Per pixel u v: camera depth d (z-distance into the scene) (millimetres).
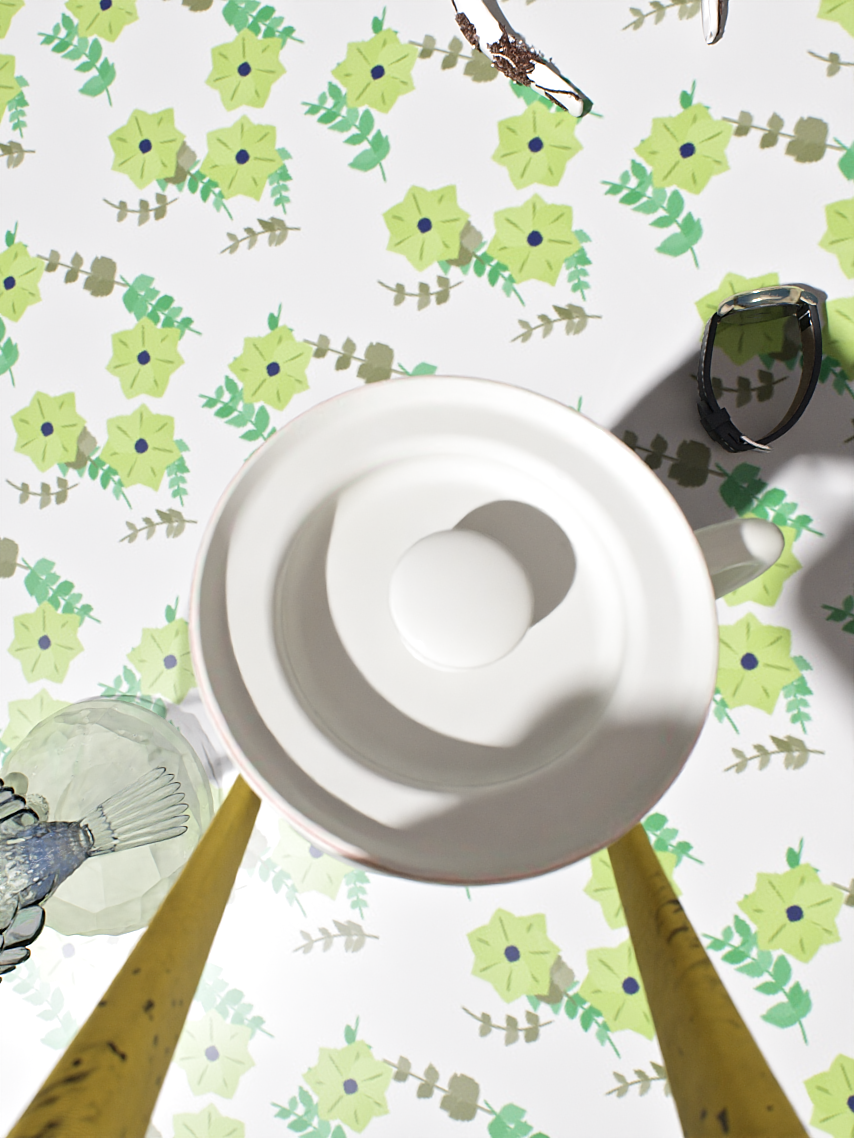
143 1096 85
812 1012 379
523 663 127
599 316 408
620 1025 393
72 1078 77
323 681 122
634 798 110
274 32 443
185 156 448
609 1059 393
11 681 453
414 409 135
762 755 387
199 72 449
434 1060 407
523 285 415
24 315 461
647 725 116
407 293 425
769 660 388
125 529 445
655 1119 389
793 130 396
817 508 387
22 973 445
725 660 392
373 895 415
